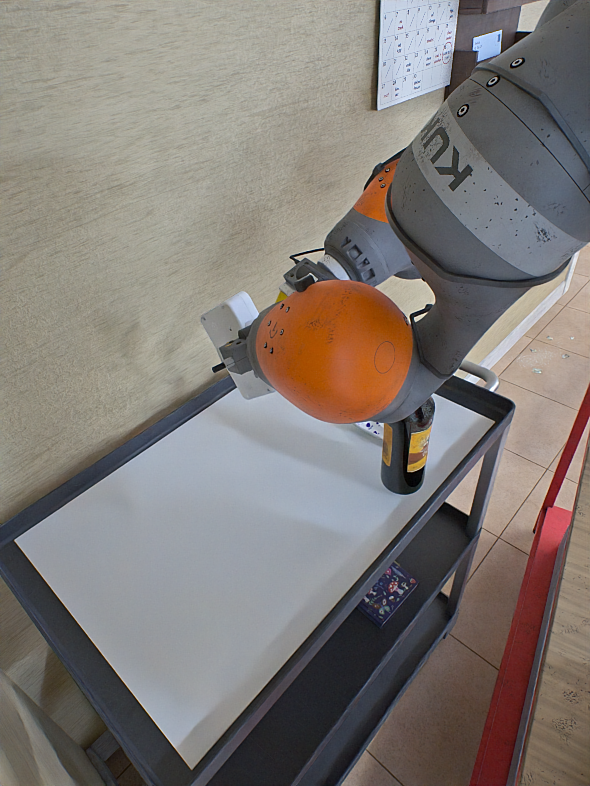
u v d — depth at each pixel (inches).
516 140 11.38
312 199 40.31
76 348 30.39
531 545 64.50
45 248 26.77
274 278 40.73
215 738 21.47
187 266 33.97
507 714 45.50
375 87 40.49
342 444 33.83
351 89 38.62
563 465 57.18
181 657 24.08
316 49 34.65
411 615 38.48
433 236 13.18
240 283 38.19
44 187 25.55
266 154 35.10
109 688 23.32
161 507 30.85
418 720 50.73
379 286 53.07
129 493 31.84
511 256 12.80
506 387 87.49
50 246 26.91
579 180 11.48
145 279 31.99
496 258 12.89
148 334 33.85
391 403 18.26
